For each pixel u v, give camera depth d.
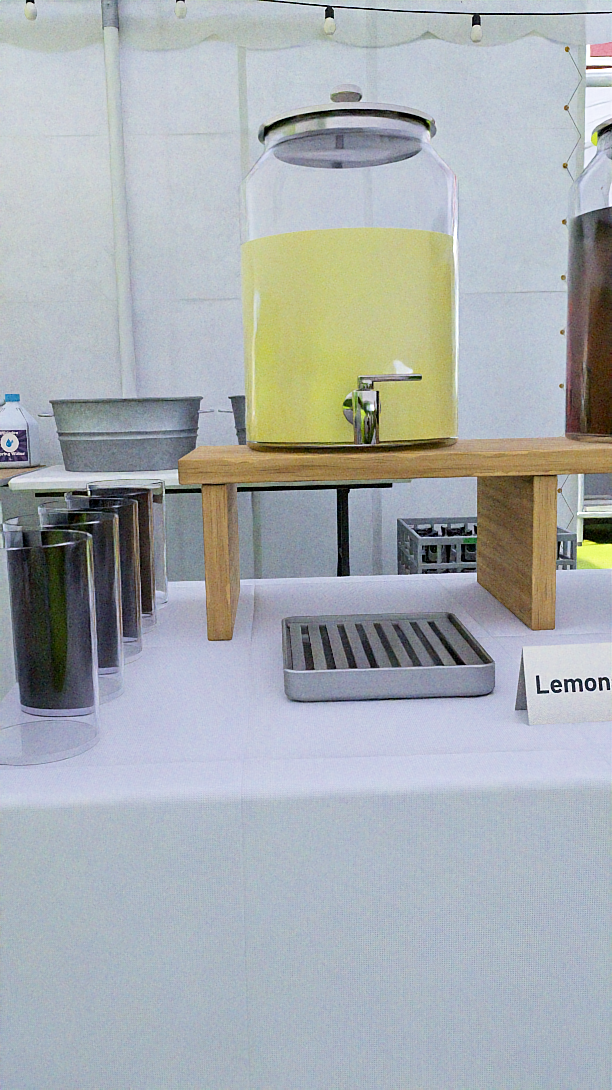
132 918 0.530
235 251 3.483
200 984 0.538
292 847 0.524
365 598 1.002
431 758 0.555
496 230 3.506
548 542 0.836
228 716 0.637
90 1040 0.547
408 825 0.525
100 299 3.493
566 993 0.545
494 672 0.667
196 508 3.620
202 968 0.536
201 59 3.377
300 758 0.560
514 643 0.807
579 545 6.044
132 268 3.480
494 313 3.550
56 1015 0.545
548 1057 0.551
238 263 3.490
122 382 3.483
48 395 3.536
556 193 3.495
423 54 3.408
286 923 0.532
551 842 0.529
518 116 3.447
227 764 0.553
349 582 1.092
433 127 0.868
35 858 0.522
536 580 0.841
